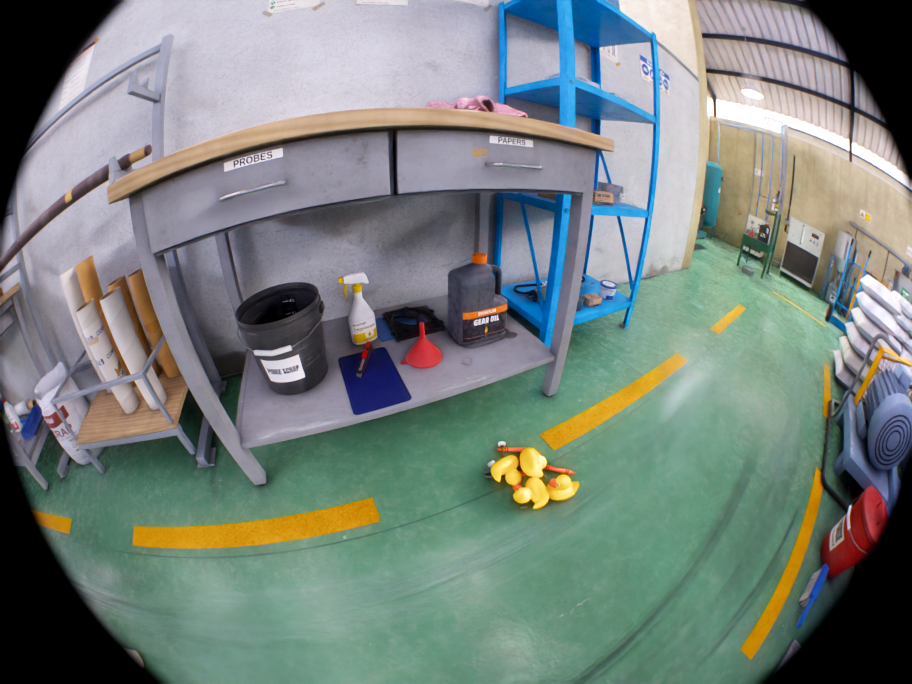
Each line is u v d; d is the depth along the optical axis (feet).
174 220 1.094
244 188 1.262
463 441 3.032
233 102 2.105
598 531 2.035
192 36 1.189
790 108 6.231
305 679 0.735
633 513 2.125
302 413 2.438
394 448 2.919
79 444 1.133
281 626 1.108
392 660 1.073
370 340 3.438
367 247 3.876
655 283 6.978
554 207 3.304
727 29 5.130
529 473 2.451
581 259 2.728
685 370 3.897
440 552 1.968
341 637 1.177
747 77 7.235
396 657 1.102
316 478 2.490
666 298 6.194
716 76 9.546
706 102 5.464
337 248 3.691
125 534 1.023
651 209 3.933
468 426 3.213
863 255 4.715
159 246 1.093
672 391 3.526
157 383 2.084
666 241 7.088
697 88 5.036
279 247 3.307
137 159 1.164
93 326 1.348
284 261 3.420
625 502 2.248
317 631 1.171
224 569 1.368
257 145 1.135
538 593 1.605
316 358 2.673
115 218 1.764
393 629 1.321
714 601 1.032
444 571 1.814
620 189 3.884
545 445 2.960
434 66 2.977
